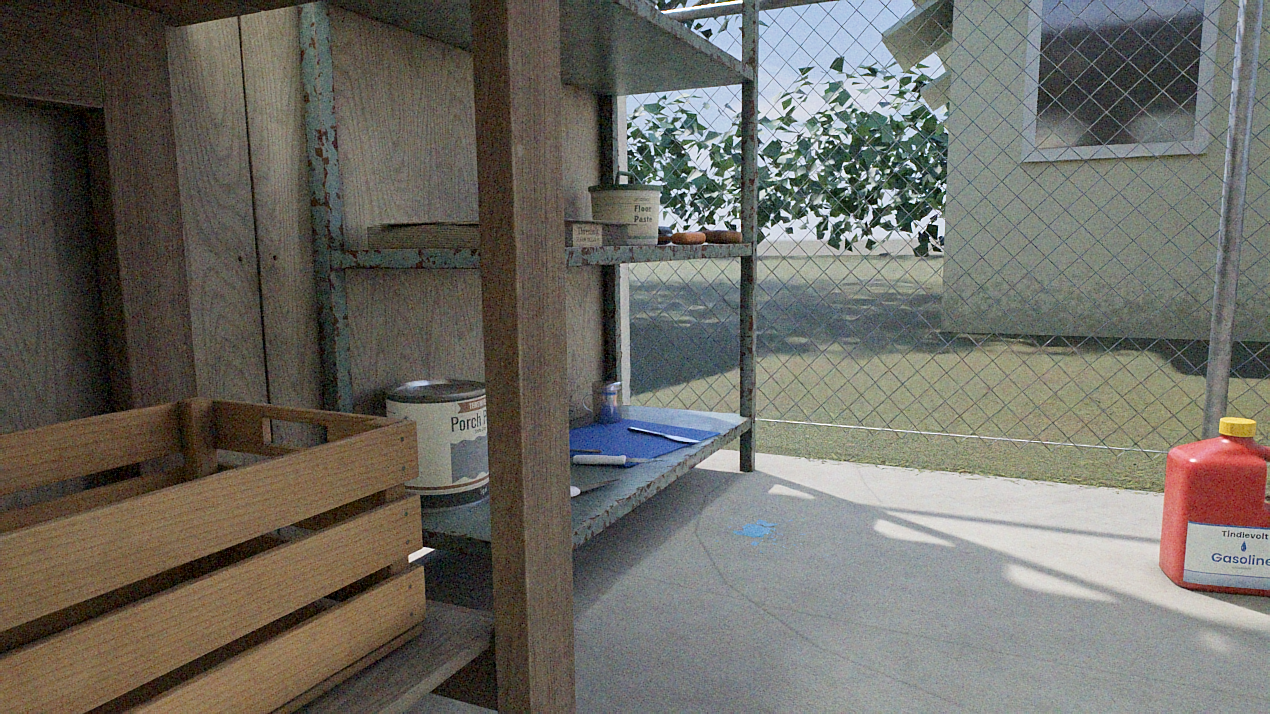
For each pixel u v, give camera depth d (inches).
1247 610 49.34
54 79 34.25
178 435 33.64
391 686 27.19
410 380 58.44
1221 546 51.26
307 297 49.65
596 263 49.29
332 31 50.41
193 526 21.94
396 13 51.88
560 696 32.45
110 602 31.54
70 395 37.50
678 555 59.18
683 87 77.80
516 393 28.92
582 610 50.49
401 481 28.92
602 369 85.33
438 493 52.16
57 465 29.59
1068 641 45.83
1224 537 51.15
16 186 35.08
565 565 32.30
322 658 26.15
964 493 72.76
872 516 67.01
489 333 29.07
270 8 37.84
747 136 76.02
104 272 37.65
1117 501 70.01
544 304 29.93
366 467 27.39
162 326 39.10
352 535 27.00
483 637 30.59
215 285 43.96
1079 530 63.19
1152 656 44.07
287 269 48.20
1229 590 51.50
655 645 45.98
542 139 29.26
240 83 44.74
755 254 77.92
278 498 24.32
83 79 35.30
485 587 54.07
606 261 50.46
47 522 18.88
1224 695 40.24
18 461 28.46
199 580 22.28
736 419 78.61
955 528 63.98
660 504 70.79
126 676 20.54
